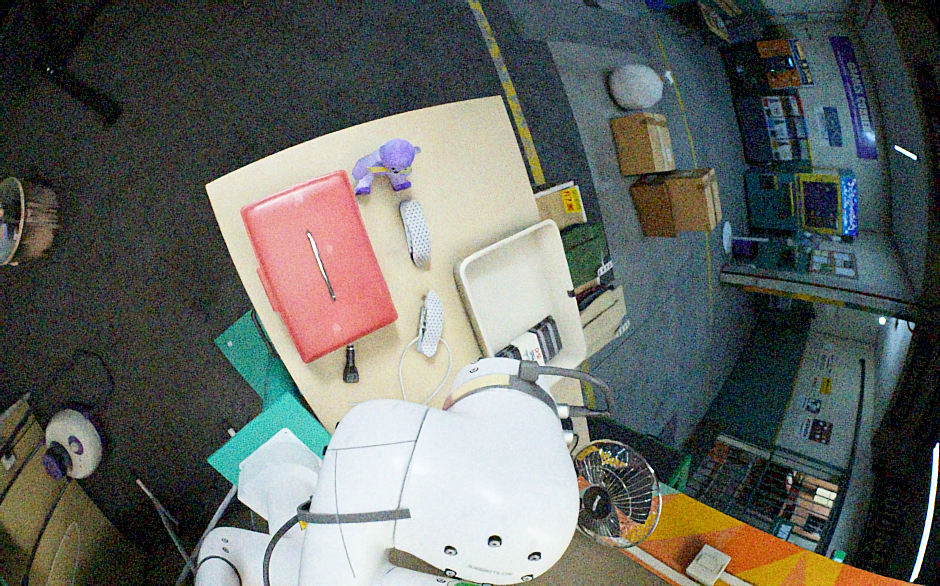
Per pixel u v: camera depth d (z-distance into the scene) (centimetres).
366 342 58.1
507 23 144.5
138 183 78.7
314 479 46.4
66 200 58.6
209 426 105.5
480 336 65.7
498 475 11.9
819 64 194.7
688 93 256.5
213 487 106.6
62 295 63.2
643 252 229.1
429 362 65.0
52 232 53.4
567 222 116.1
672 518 65.8
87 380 72.5
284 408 49.9
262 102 98.8
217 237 100.6
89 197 66.0
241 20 82.9
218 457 44.0
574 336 77.6
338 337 47.4
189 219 93.4
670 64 235.3
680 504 68.3
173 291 93.8
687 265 274.3
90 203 66.9
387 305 50.6
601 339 120.3
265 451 46.7
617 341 226.4
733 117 343.4
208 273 100.6
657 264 242.5
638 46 206.1
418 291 61.7
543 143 167.8
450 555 10.9
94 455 63.9
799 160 314.0
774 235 362.1
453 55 133.9
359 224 46.7
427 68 129.3
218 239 100.9
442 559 11.2
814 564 28.9
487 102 62.4
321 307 45.6
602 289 129.1
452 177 61.5
